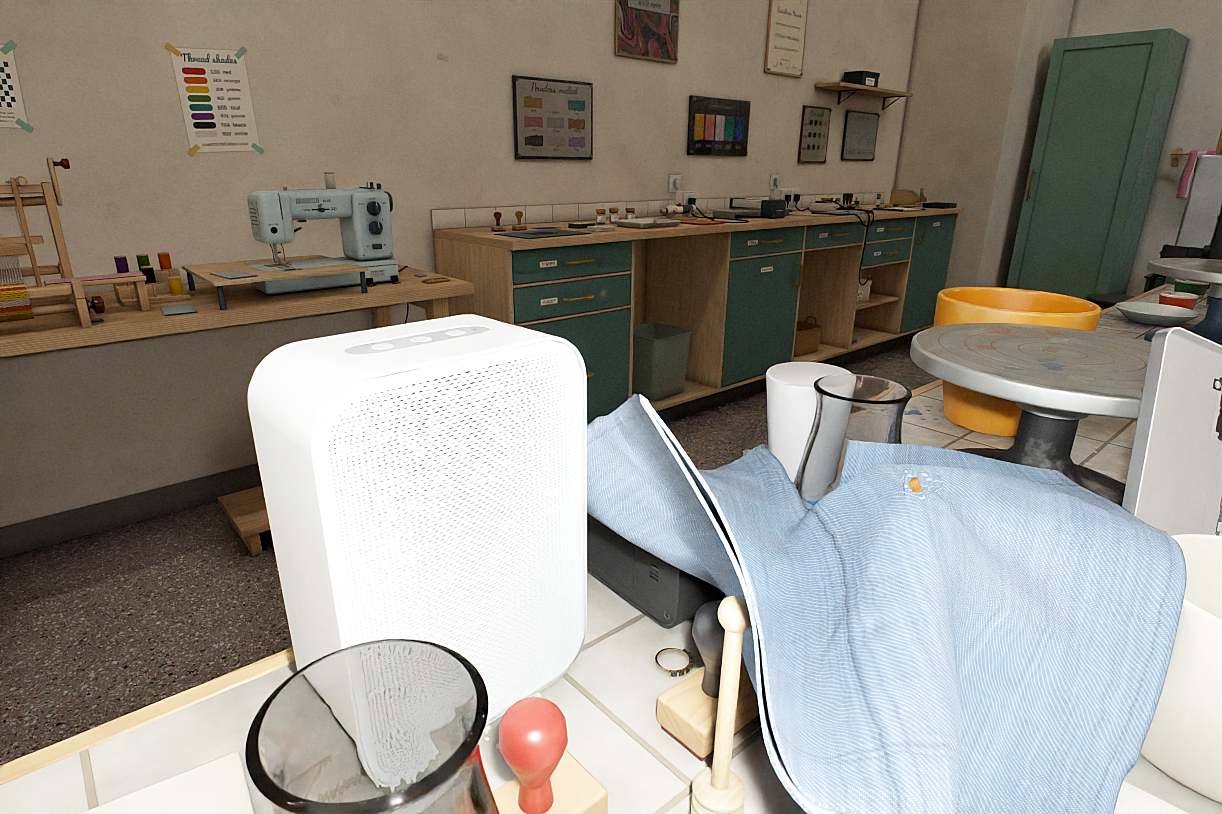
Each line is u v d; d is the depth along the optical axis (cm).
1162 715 28.8
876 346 440.0
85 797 28.1
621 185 331.0
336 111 238.4
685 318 340.9
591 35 297.5
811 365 50.7
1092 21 451.0
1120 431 68.7
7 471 204.2
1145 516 38.3
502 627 31.0
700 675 32.7
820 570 32.4
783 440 48.9
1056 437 49.9
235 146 221.1
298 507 25.2
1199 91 418.1
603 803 26.6
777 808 28.1
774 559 35.5
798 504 42.0
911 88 473.1
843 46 415.3
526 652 32.6
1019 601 28.7
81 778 29.0
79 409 212.3
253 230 203.2
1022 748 27.1
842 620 28.0
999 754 27.1
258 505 222.4
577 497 32.3
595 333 272.6
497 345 27.3
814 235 353.3
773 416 49.1
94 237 203.3
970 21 435.8
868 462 40.2
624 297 277.6
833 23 403.2
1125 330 112.1
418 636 27.7
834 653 27.0
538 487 30.4
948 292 71.3
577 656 35.4
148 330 168.1
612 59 308.1
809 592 31.9
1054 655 28.6
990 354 49.1
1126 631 28.2
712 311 326.6
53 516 214.7
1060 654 28.6
